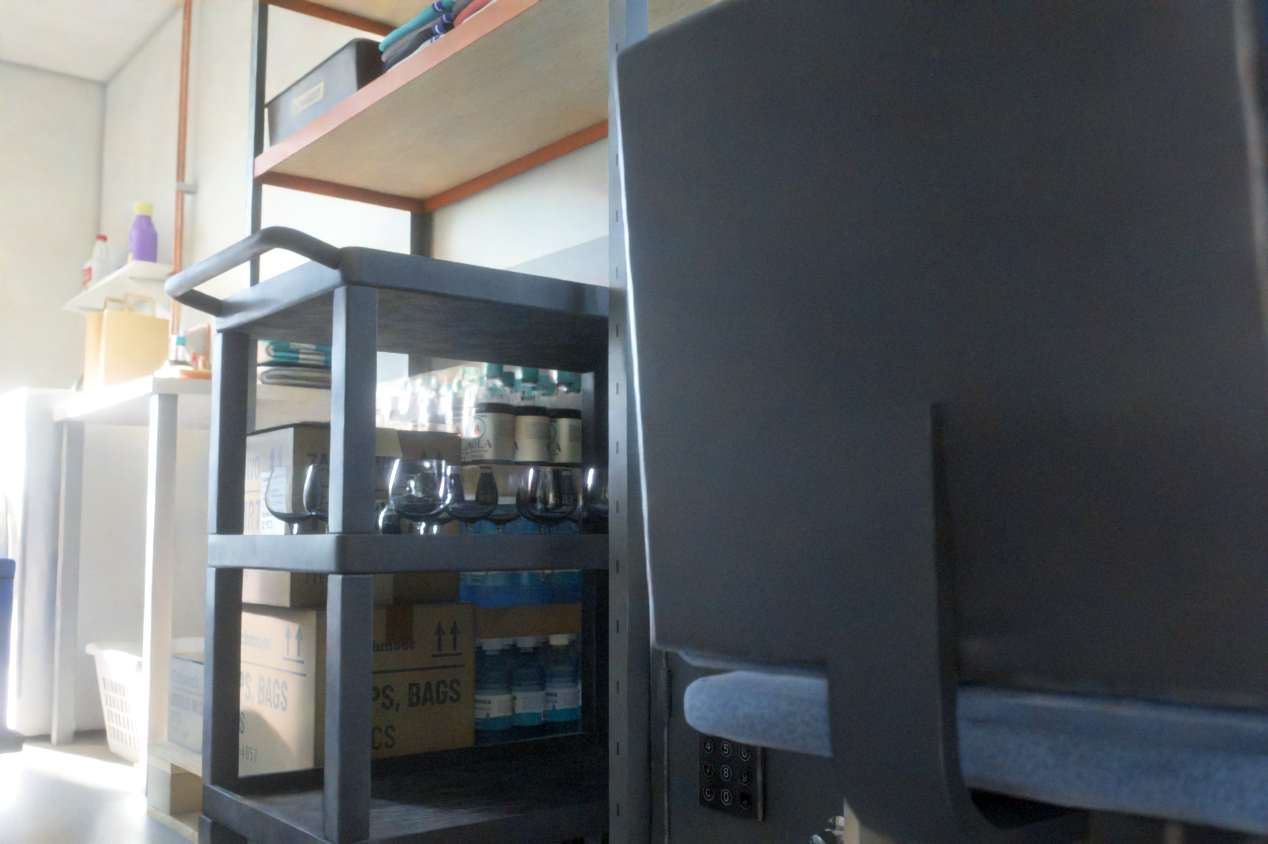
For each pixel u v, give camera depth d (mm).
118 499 3331
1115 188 530
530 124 2337
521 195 2552
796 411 672
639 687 1483
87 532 3272
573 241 2392
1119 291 530
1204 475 505
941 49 595
